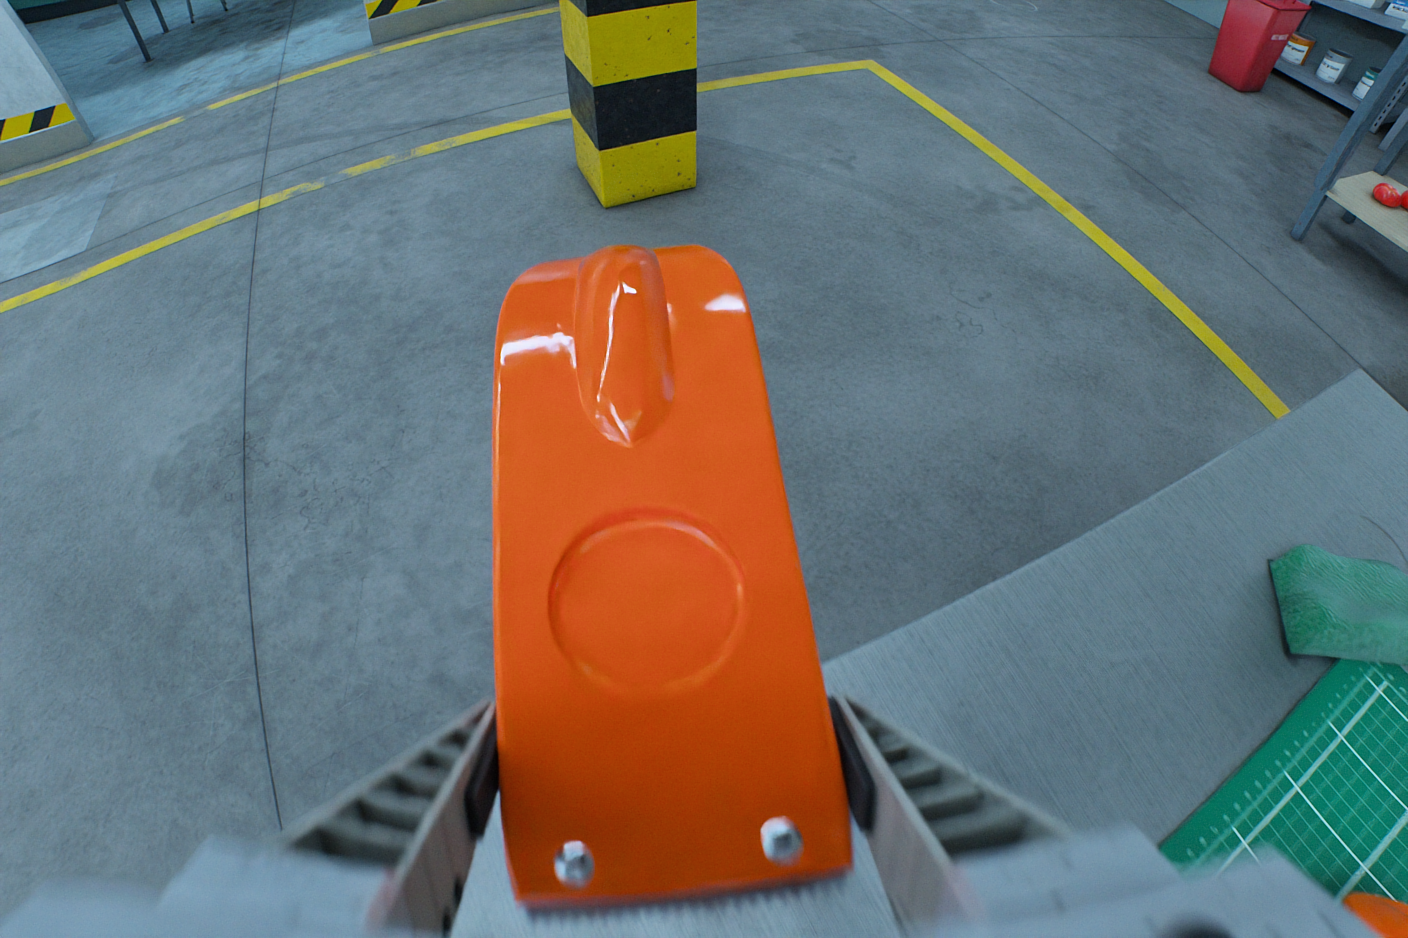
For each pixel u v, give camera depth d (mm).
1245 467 438
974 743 332
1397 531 401
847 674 356
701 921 282
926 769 106
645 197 2173
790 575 129
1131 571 390
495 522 134
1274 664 346
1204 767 313
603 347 147
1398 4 2783
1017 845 89
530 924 278
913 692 350
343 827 83
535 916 107
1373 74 2996
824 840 110
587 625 127
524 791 113
